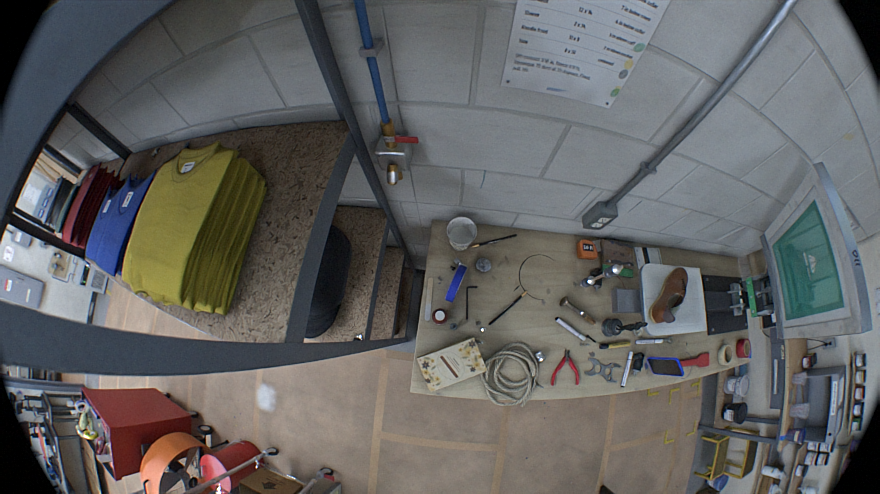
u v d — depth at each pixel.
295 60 0.339
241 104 0.423
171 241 0.252
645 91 0.314
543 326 0.783
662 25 0.198
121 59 0.192
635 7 0.192
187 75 0.311
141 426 0.651
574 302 0.811
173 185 0.293
